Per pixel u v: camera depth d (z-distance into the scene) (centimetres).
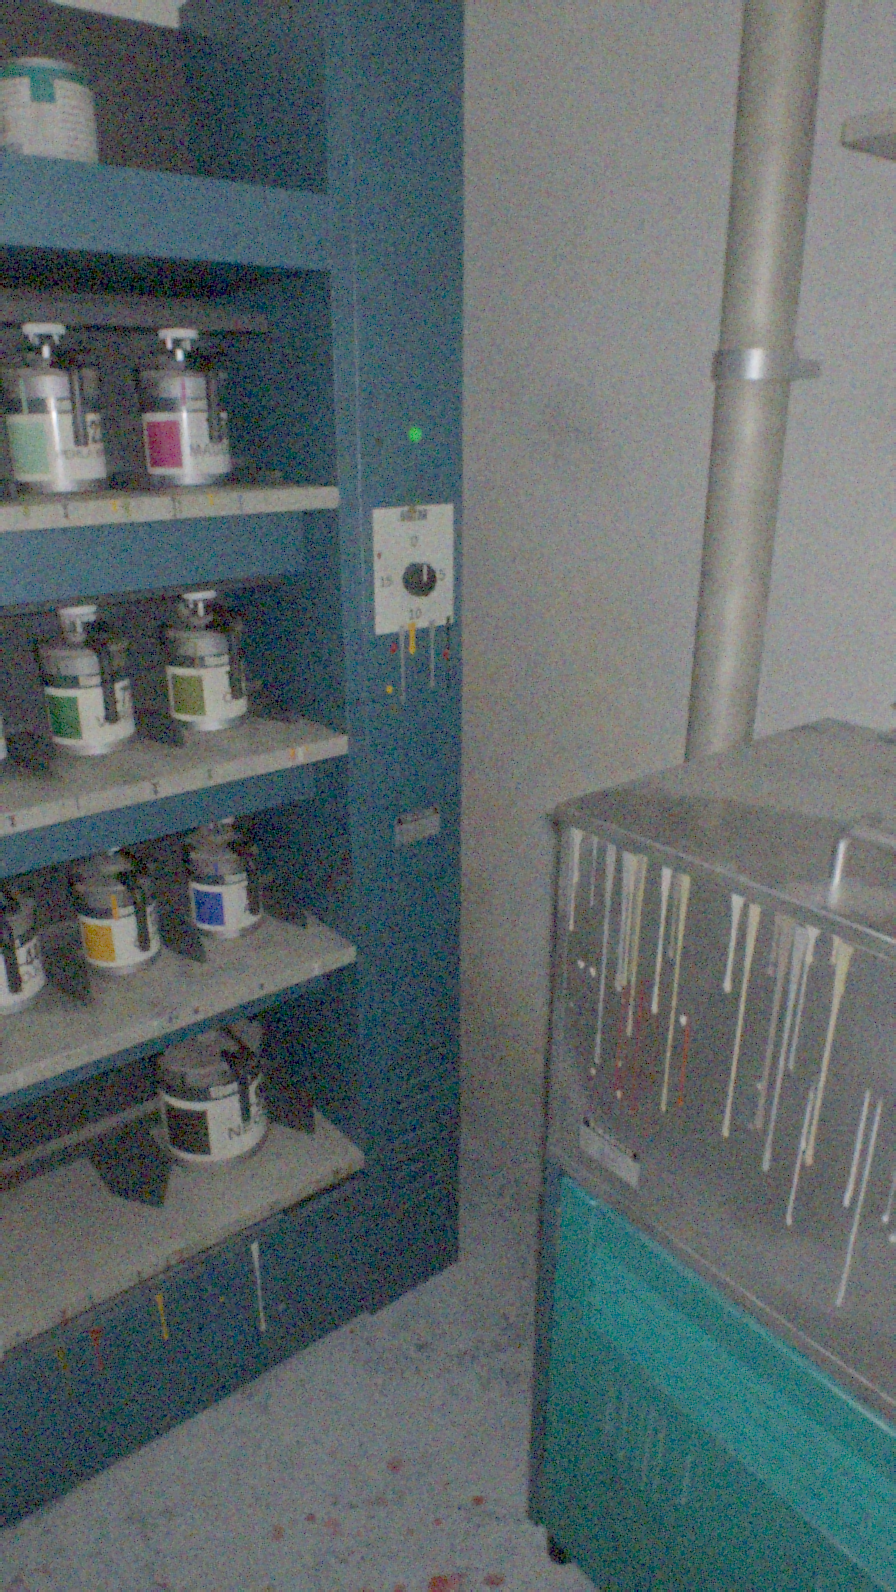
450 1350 163.9
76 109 105.1
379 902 144.3
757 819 89.2
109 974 135.8
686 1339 97.5
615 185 130.7
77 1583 128.9
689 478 132.5
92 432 113.9
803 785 97.4
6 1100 125.8
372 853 140.9
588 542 149.4
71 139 105.5
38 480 112.4
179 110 128.1
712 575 114.5
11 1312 128.3
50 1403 132.4
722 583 113.8
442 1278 178.1
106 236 96.5
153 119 126.5
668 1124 91.4
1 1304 129.5
